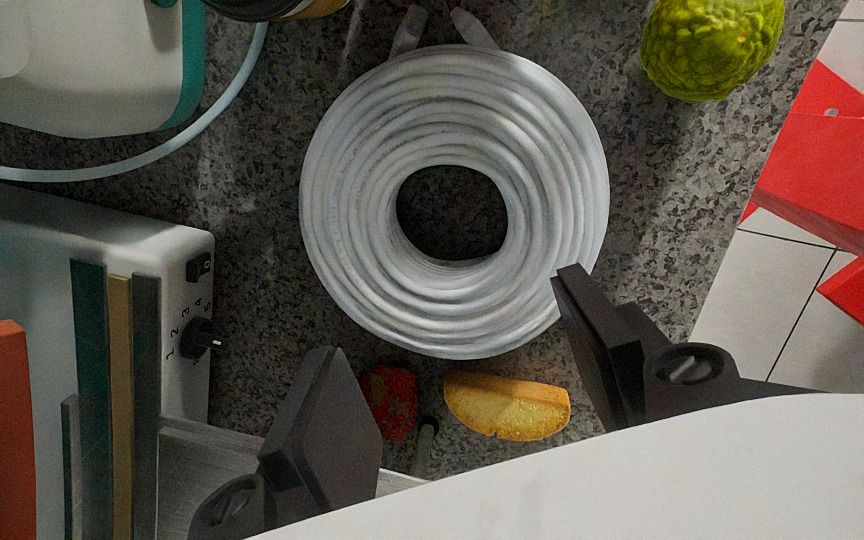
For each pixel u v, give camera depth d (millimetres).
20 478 270
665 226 315
